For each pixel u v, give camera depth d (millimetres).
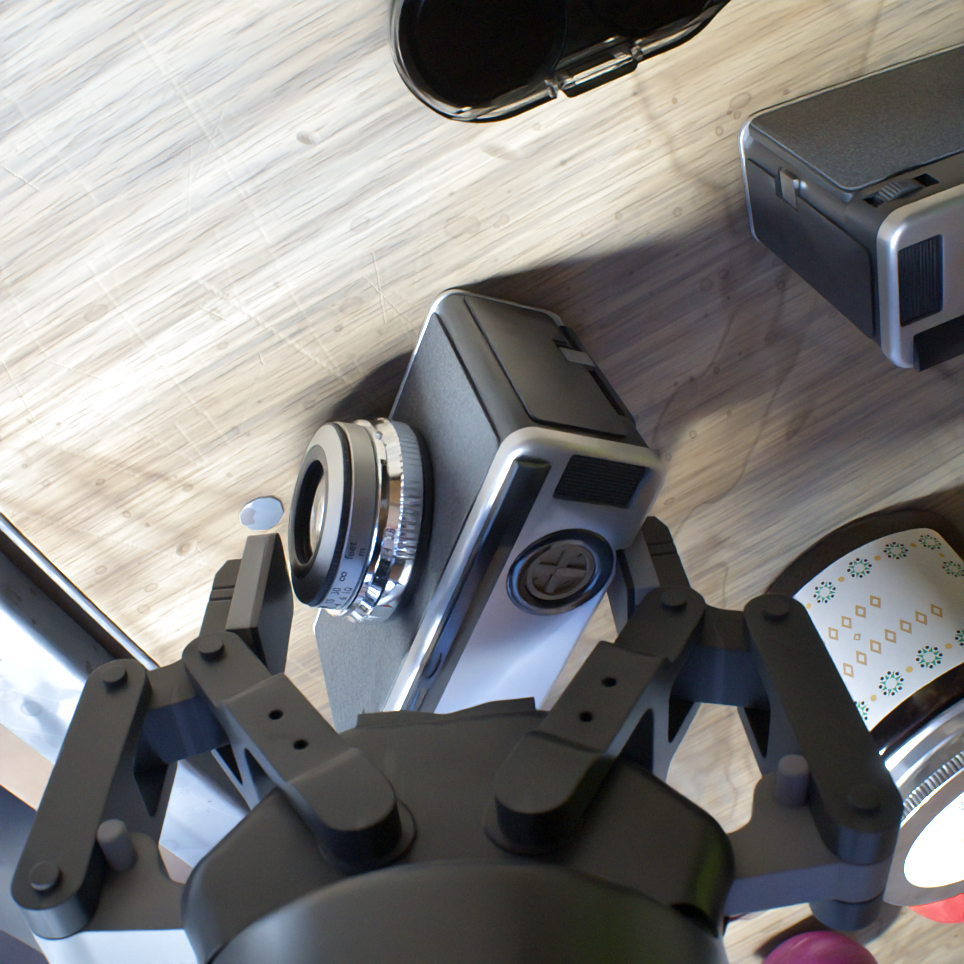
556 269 248
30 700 284
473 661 224
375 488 221
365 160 220
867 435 308
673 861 146
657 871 145
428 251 237
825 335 281
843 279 213
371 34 205
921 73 230
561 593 219
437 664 219
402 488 221
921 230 188
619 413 223
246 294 231
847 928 156
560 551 214
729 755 389
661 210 246
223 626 212
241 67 202
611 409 216
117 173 208
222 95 204
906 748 274
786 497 314
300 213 224
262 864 152
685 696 200
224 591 223
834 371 290
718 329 271
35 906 146
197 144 209
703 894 141
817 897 153
